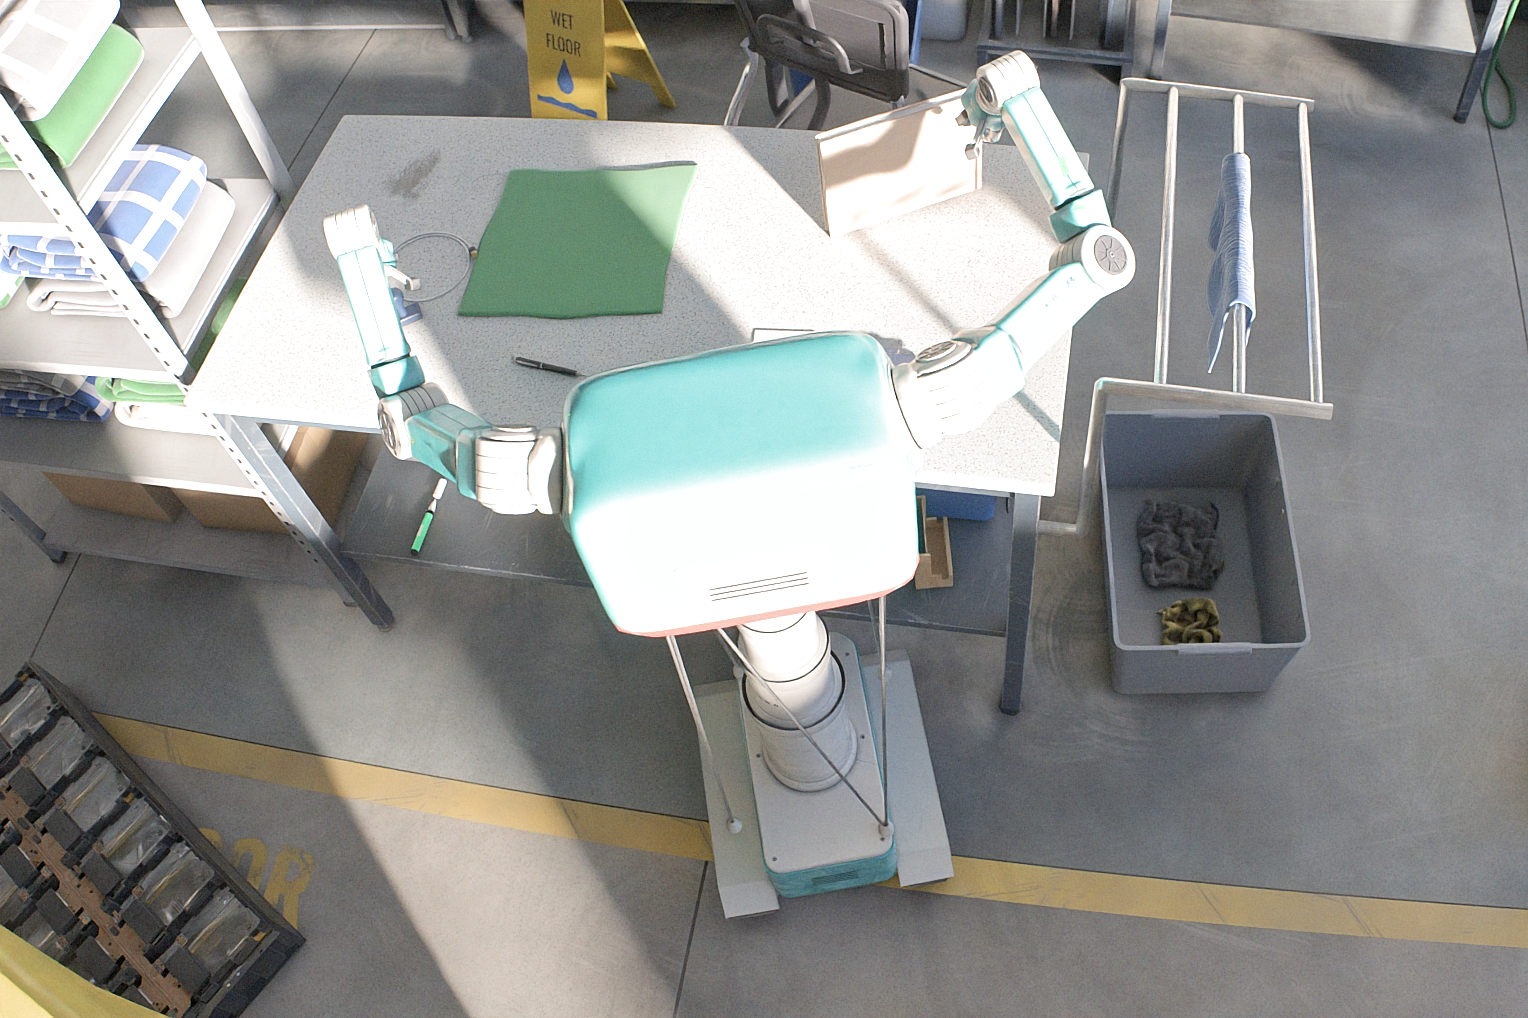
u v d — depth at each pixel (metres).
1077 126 3.635
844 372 1.574
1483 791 2.604
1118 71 3.767
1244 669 2.608
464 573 2.890
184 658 2.775
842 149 2.049
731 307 2.127
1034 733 2.688
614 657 2.781
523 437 1.555
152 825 2.423
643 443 1.520
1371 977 2.411
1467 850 2.539
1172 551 2.875
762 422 1.534
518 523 2.572
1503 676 2.740
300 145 3.676
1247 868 2.533
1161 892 2.511
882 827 2.308
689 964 2.440
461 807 2.600
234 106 2.160
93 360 2.129
